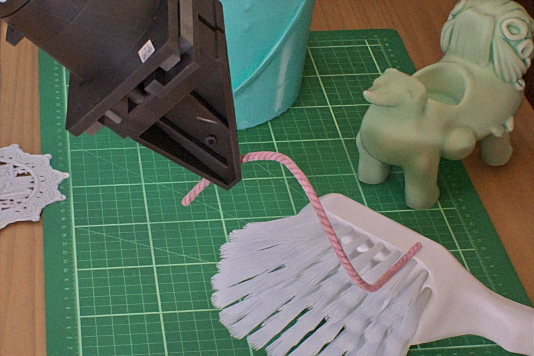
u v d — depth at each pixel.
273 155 0.767
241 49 1.043
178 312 0.899
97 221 0.983
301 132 1.087
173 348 0.869
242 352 0.867
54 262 0.942
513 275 0.937
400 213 0.996
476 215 0.995
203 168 0.777
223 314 0.898
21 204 0.997
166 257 0.948
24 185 1.017
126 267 0.938
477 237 0.973
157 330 0.883
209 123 0.764
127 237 0.967
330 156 1.059
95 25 0.695
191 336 0.879
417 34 1.235
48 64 1.174
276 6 1.037
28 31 0.701
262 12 1.032
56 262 0.942
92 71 0.713
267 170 1.041
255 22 1.034
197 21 0.714
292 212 0.995
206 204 1.002
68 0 0.686
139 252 0.953
